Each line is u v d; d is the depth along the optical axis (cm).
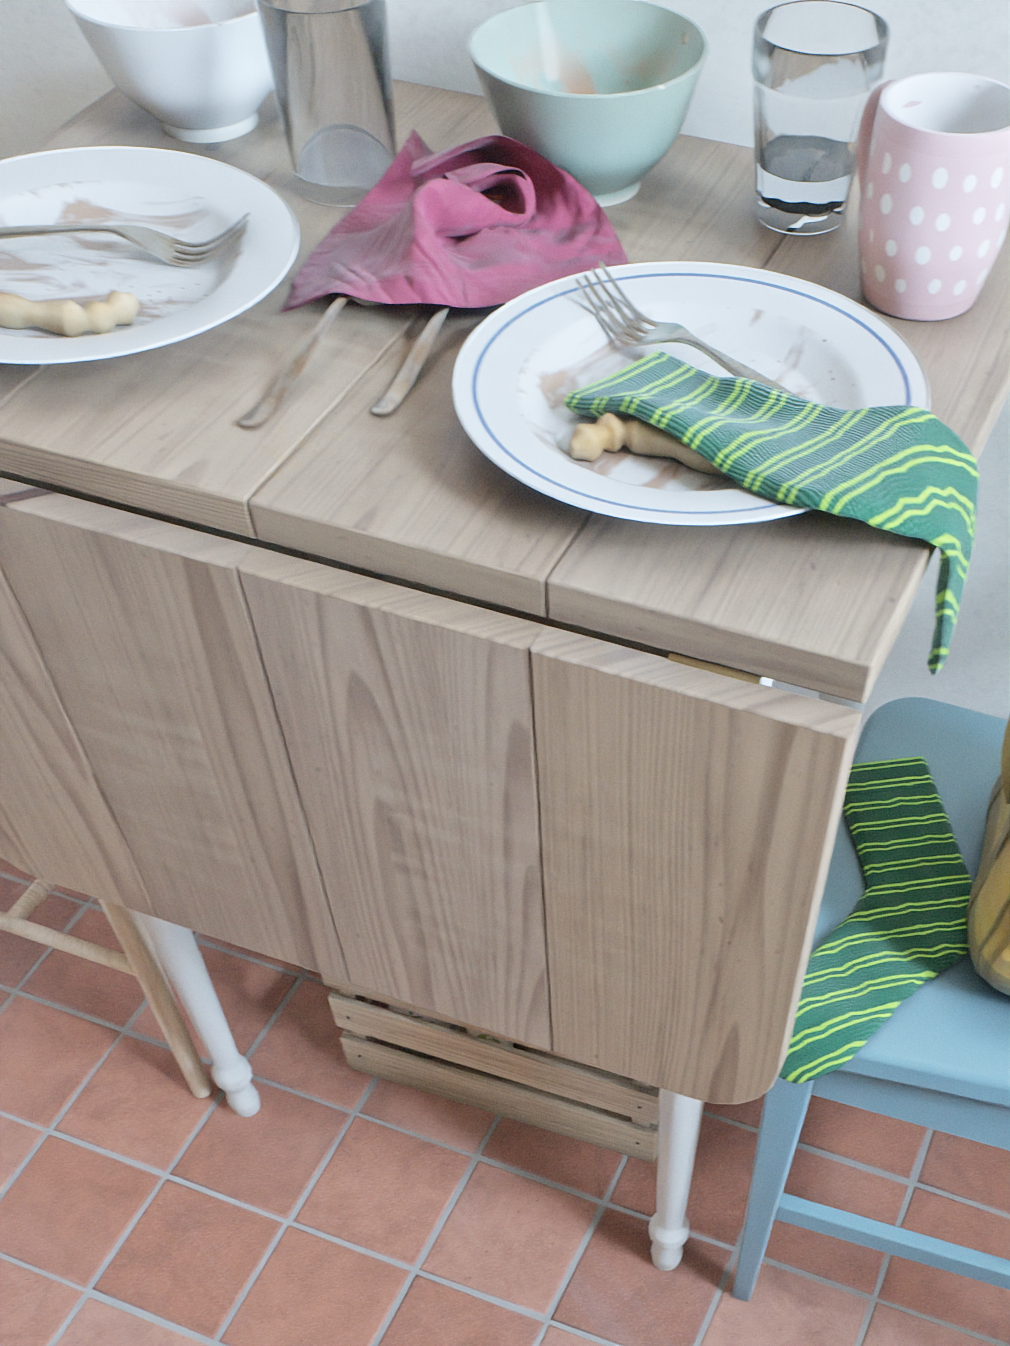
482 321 71.7
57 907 150.6
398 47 86.8
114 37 75.4
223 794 80.3
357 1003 127.4
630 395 62.8
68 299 71.1
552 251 74.5
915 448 60.4
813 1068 84.2
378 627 63.9
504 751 67.7
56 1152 133.7
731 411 64.1
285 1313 124.7
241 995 144.2
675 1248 122.3
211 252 72.8
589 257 74.7
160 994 124.9
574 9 77.6
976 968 84.1
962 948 87.9
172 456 65.0
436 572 62.4
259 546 67.0
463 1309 125.0
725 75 81.1
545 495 63.6
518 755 67.6
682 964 76.7
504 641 61.7
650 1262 127.7
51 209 75.3
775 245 76.3
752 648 59.1
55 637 74.1
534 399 65.4
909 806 94.5
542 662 61.7
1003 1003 86.4
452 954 85.2
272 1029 141.9
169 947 111.2
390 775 72.8
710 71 81.2
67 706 79.0
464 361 65.3
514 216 73.7
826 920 90.0
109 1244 128.4
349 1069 139.2
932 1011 86.1
